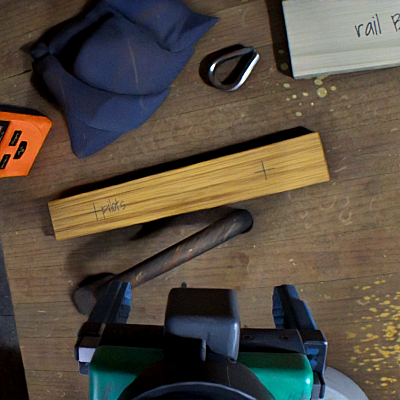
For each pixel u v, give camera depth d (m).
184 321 0.163
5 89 0.552
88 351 0.200
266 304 0.415
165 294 0.467
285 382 0.151
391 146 0.351
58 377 0.539
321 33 0.358
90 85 0.458
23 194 0.548
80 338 0.208
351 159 0.369
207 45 0.429
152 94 0.445
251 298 0.422
